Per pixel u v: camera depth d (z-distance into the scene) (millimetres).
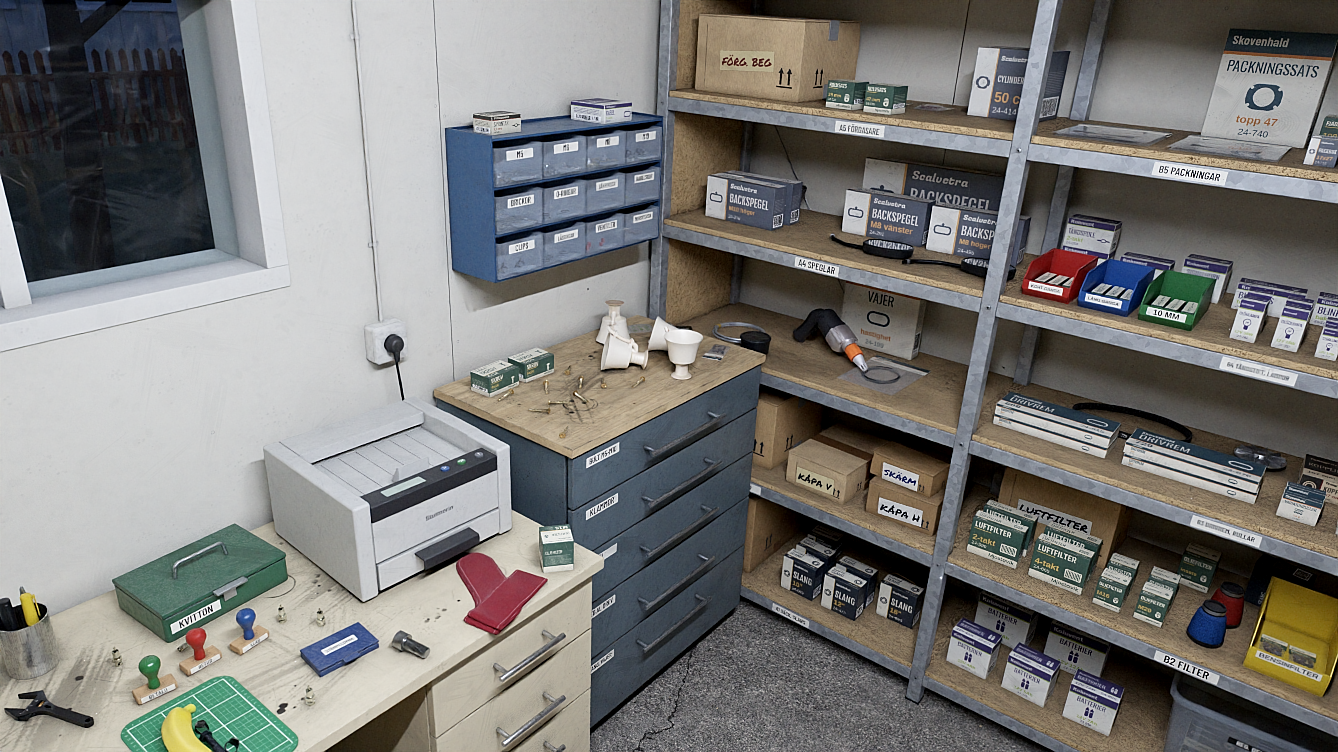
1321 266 2061
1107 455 2143
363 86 1836
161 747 1357
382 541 1677
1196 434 2271
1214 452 2056
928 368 2605
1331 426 2137
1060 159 1910
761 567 2930
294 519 1795
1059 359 2492
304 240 1828
